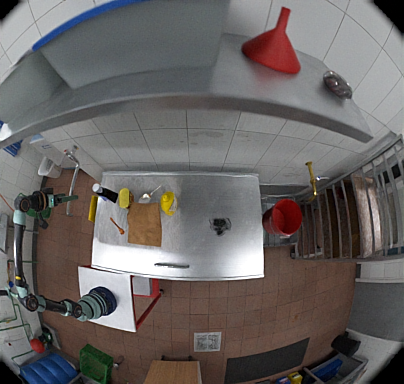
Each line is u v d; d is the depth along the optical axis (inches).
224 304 55.87
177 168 39.23
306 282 57.25
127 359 43.47
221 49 8.40
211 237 31.29
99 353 42.43
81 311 16.77
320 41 7.85
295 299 54.85
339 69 9.97
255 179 35.28
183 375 31.68
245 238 31.20
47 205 14.27
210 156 33.49
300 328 48.81
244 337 49.85
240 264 29.53
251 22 8.49
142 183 34.71
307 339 45.14
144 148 30.53
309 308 52.34
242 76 7.18
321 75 8.45
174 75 7.10
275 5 5.95
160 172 35.03
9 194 42.17
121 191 30.77
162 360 42.24
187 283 58.93
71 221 65.61
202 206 33.26
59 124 7.40
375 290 34.75
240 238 31.20
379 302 27.51
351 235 29.59
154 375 30.25
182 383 26.81
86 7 4.88
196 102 7.13
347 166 31.97
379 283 33.84
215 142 28.60
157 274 28.77
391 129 13.51
